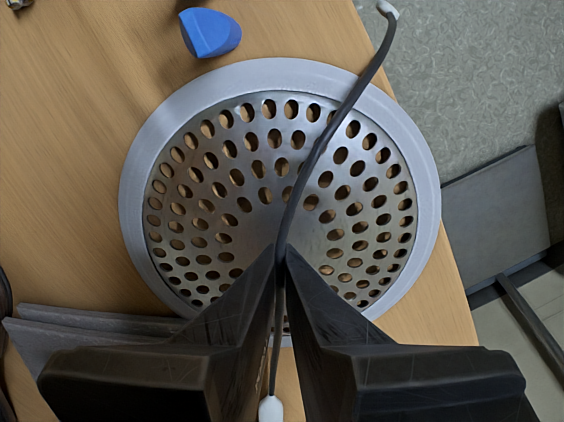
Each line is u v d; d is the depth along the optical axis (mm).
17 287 155
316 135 117
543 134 991
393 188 127
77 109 118
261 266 106
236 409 69
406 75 922
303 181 107
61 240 142
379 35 875
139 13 104
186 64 113
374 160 122
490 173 985
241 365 72
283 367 177
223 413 59
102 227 140
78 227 139
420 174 128
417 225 137
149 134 120
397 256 148
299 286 95
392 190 127
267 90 114
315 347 75
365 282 153
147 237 137
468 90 937
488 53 888
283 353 173
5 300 149
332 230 142
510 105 953
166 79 115
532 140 1001
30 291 155
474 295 1215
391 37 116
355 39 110
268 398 177
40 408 205
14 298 158
